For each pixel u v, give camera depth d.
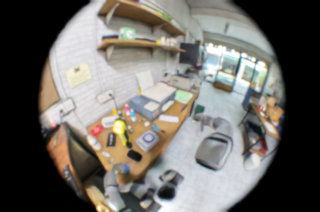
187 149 1.169
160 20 0.585
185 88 1.238
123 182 0.269
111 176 0.179
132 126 0.618
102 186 0.290
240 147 1.013
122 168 0.311
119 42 0.400
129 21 0.501
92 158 0.596
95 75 0.508
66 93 0.325
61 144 0.187
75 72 0.346
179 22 1.105
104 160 0.349
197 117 0.531
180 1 0.806
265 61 1.547
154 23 0.667
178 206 0.441
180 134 1.433
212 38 2.932
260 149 0.615
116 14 0.341
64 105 0.312
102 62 0.516
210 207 0.330
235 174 0.624
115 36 0.391
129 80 0.849
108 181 0.156
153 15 0.469
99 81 0.560
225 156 0.108
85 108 0.506
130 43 0.504
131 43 0.510
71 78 0.331
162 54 1.156
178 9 0.910
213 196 0.463
